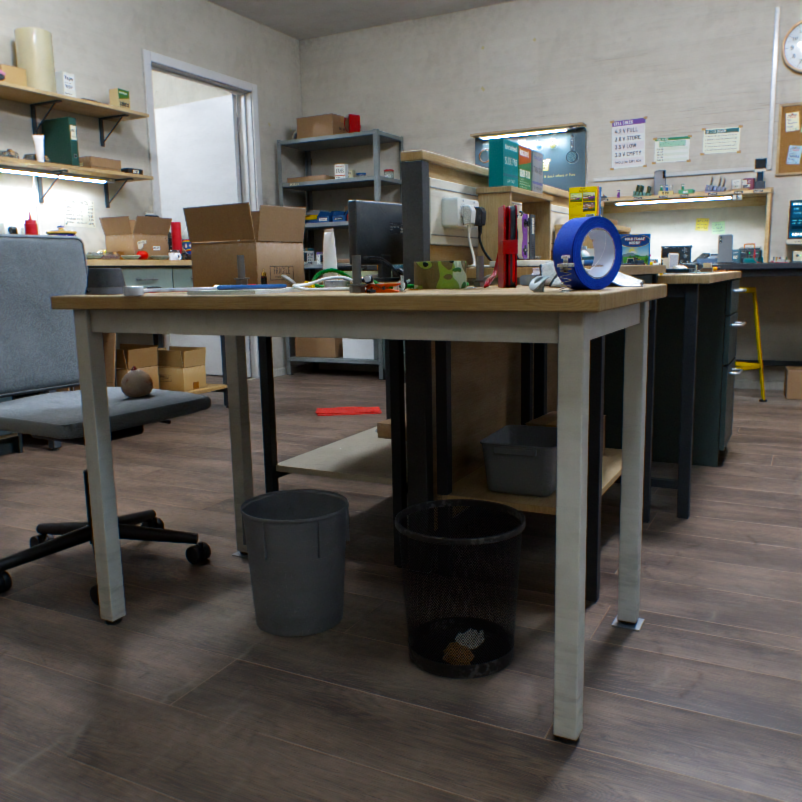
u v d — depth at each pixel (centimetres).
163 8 481.2
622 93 504.6
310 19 557.1
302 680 152.0
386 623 175.9
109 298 157.2
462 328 127.5
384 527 242.0
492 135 539.0
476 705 142.0
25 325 213.6
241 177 573.3
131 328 161.2
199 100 609.1
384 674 153.6
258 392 523.8
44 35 385.4
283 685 150.3
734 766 123.3
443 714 139.4
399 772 123.5
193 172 592.9
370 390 522.5
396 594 191.6
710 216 492.1
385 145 586.5
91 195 441.8
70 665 159.8
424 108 567.8
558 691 128.7
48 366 219.0
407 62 568.3
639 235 248.5
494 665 152.4
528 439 217.3
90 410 169.2
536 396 260.4
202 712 141.6
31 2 401.8
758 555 212.4
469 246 216.1
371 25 573.5
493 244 214.1
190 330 154.0
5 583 196.7
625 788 118.6
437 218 195.2
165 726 137.4
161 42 481.4
